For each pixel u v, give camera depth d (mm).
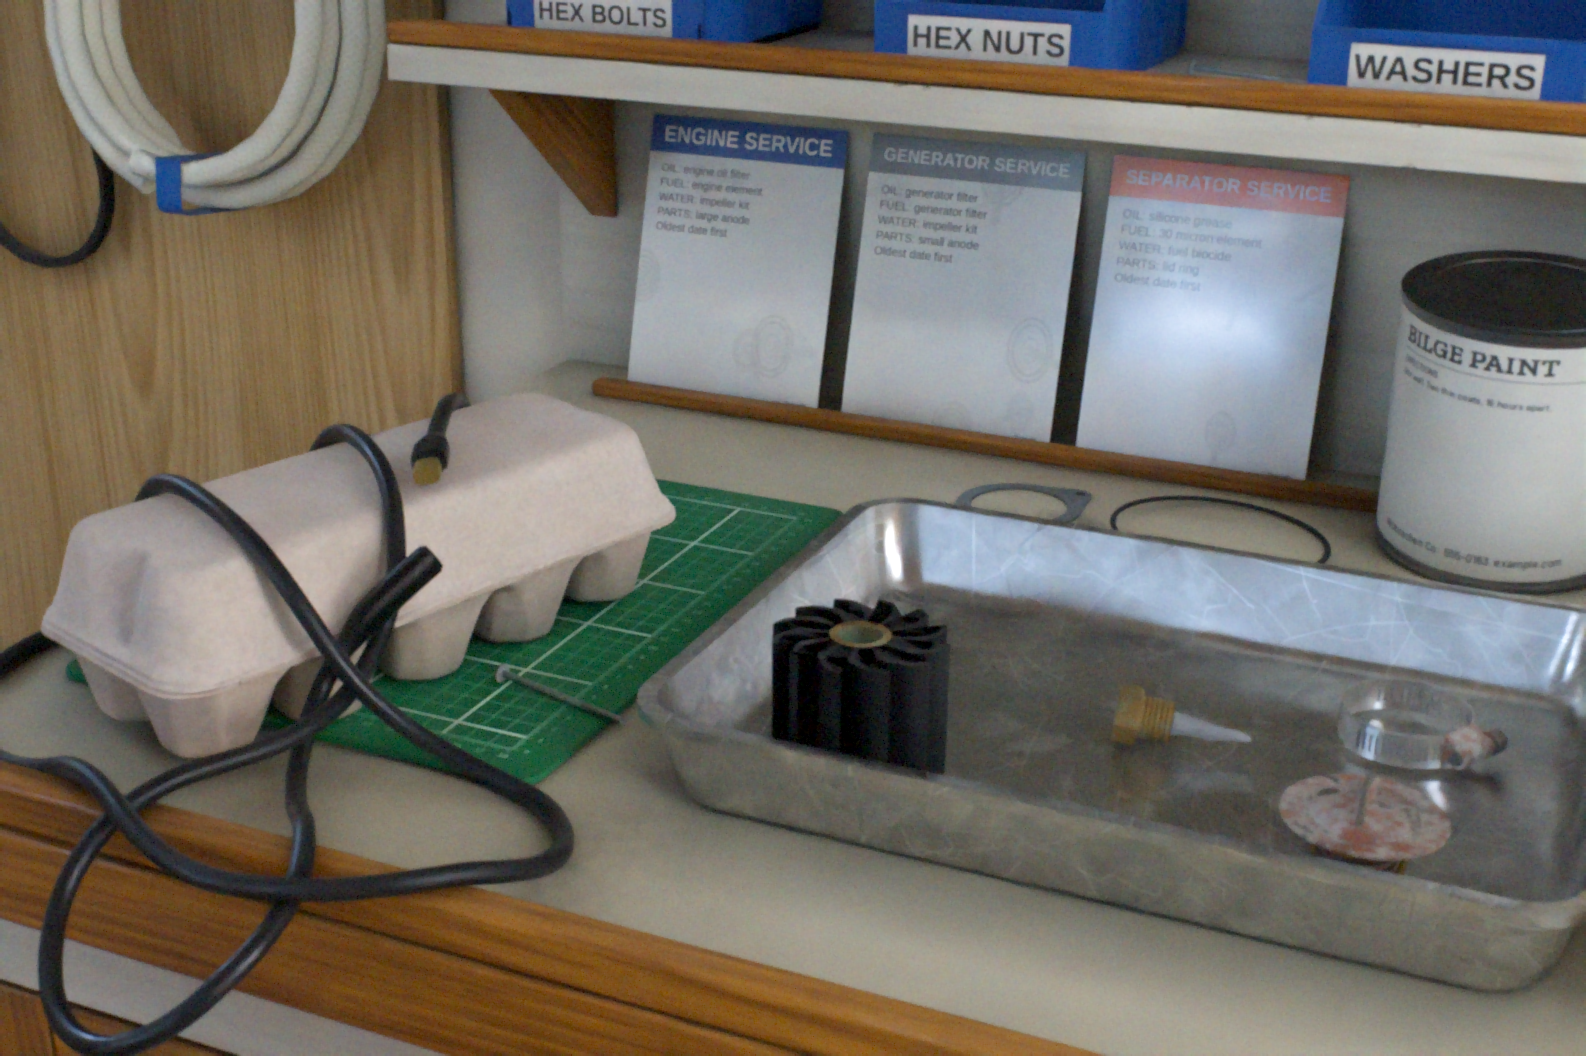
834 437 1074
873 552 866
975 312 1059
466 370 1251
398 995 624
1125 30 884
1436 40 801
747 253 1109
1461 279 887
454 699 766
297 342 1281
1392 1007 590
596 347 1193
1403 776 721
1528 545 870
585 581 834
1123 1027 579
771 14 1001
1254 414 1006
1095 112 852
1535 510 862
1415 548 899
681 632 826
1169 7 952
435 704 762
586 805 698
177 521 723
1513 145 787
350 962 628
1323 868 587
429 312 1230
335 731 740
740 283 1112
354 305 1252
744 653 755
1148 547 830
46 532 1435
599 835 678
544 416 839
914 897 644
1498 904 569
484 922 598
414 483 763
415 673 774
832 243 1088
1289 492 987
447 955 611
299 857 614
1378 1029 579
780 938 621
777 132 1095
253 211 1260
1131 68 901
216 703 693
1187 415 1019
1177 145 843
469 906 601
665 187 1125
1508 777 721
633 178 1145
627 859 664
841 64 893
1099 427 1038
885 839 662
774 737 710
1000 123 871
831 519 949
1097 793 707
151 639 684
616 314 1180
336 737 736
